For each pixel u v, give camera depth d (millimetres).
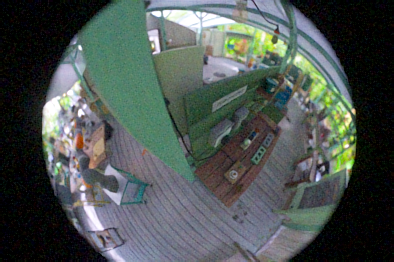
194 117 237
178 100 303
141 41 67
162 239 802
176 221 1044
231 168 713
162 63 180
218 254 629
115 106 102
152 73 113
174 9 1197
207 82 2159
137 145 1777
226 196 619
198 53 216
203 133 343
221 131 352
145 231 844
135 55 77
